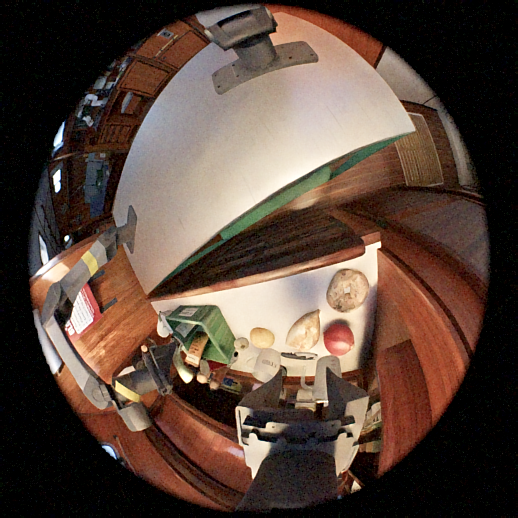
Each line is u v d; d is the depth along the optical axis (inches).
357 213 18.21
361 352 11.43
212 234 10.21
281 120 5.89
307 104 4.98
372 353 9.77
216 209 9.34
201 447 8.07
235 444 8.76
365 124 4.27
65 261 6.77
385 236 9.24
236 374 19.73
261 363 13.37
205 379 17.56
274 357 14.07
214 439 9.68
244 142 7.04
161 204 10.99
